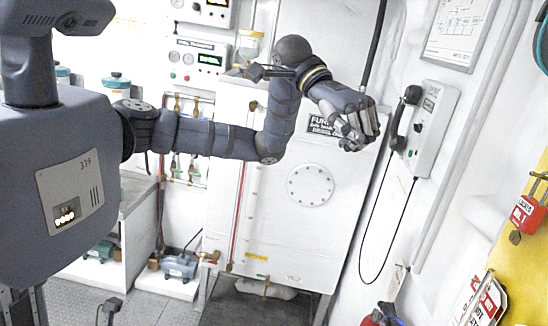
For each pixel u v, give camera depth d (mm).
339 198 1482
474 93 748
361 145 509
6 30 386
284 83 622
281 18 1595
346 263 1689
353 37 1582
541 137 513
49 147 490
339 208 1501
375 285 1163
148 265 1978
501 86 548
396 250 1034
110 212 654
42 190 491
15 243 474
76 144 536
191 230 2128
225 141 781
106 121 614
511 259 507
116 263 2021
